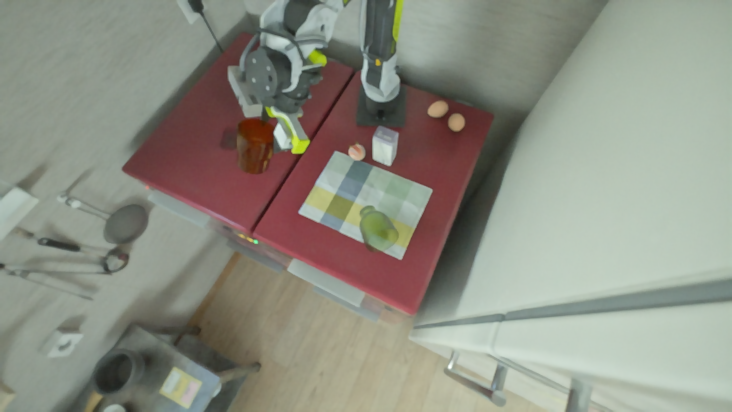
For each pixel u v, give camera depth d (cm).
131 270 110.0
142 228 100.0
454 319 73.5
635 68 36.1
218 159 85.0
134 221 96.5
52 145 73.6
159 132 89.6
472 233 96.2
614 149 32.9
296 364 151.9
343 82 94.4
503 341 40.1
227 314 162.8
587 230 31.4
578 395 28.8
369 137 85.7
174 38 90.6
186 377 110.3
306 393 146.8
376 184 79.7
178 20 89.6
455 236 134.7
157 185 82.7
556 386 42.9
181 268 134.4
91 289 98.4
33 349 89.0
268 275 170.1
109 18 74.0
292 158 84.2
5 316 79.0
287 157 84.3
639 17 41.2
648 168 26.1
